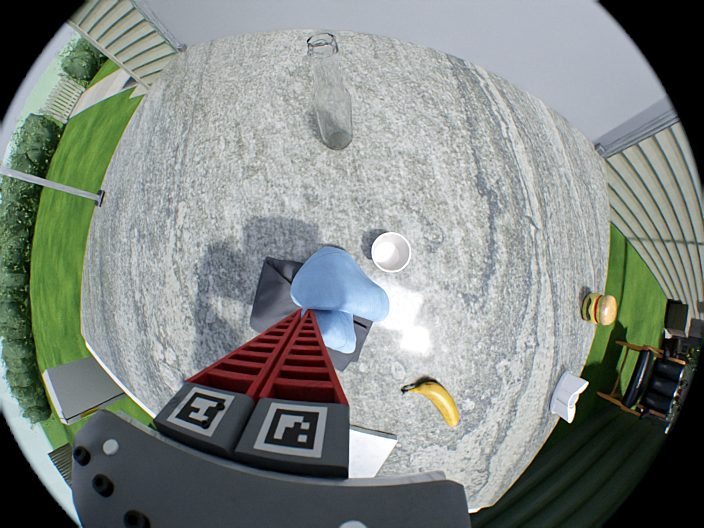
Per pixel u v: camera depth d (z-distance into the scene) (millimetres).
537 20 141
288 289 379
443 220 382
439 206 383
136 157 451
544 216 362
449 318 377
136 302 433
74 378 713
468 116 381
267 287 375
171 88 453
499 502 899
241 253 409
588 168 346
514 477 338
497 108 375
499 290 369
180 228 424
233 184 415
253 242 408
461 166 381
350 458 365
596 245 343
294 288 202
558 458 842
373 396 383
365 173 395
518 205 369
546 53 210
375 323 387
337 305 181
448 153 383
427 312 380
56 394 478
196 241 419
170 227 427
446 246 380
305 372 78
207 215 418
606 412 833
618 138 235
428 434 371
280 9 340
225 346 408
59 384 546
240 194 413
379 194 392
